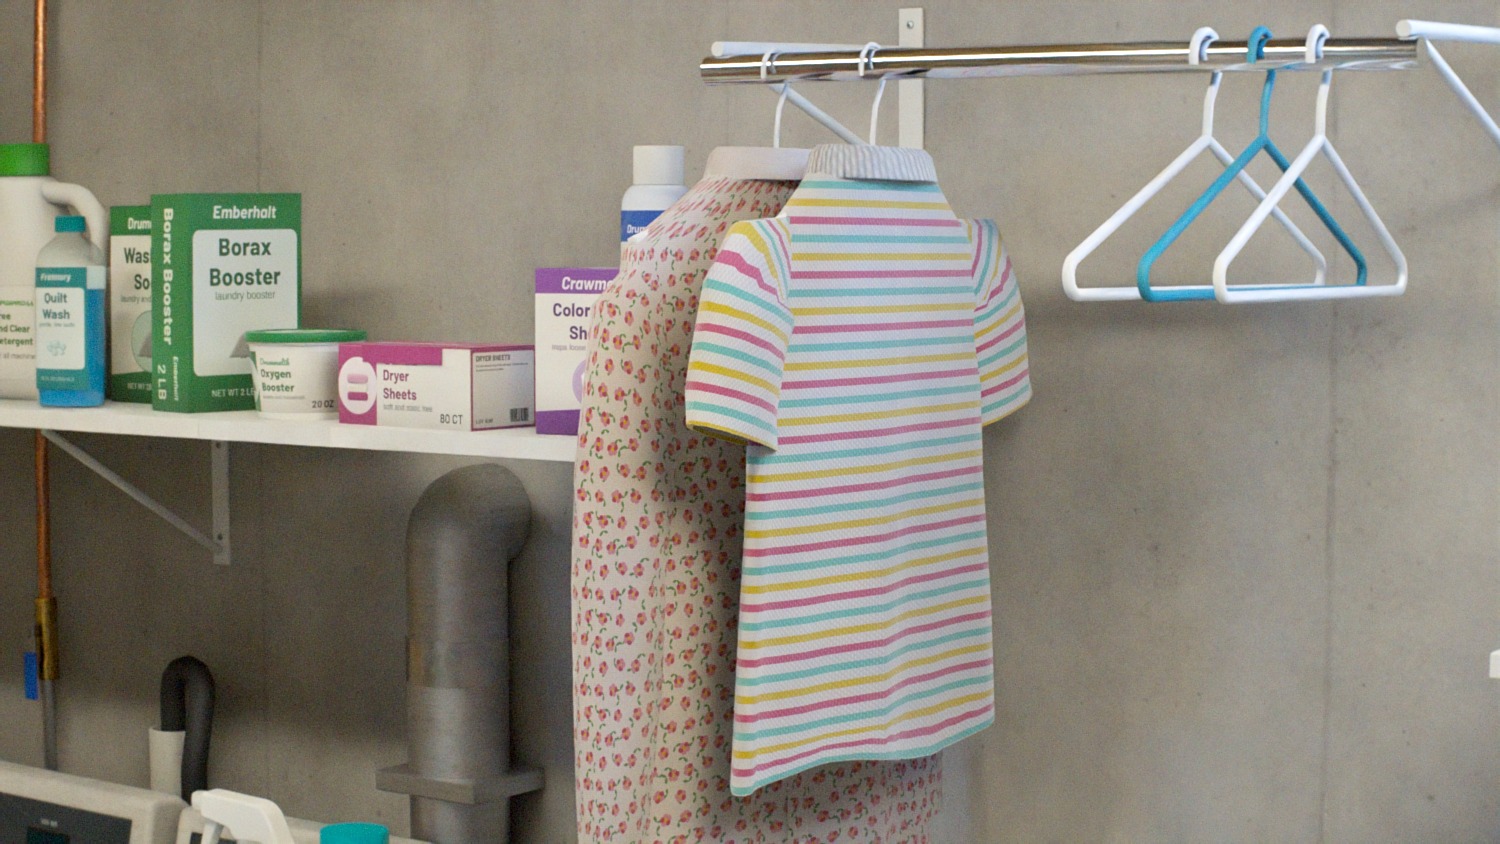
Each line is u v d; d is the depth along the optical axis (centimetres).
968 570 226.2
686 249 206.6
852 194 208.0
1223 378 231.0
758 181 213.6
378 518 285.6
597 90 266.3
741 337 195.5
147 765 308.4
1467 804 220.3
